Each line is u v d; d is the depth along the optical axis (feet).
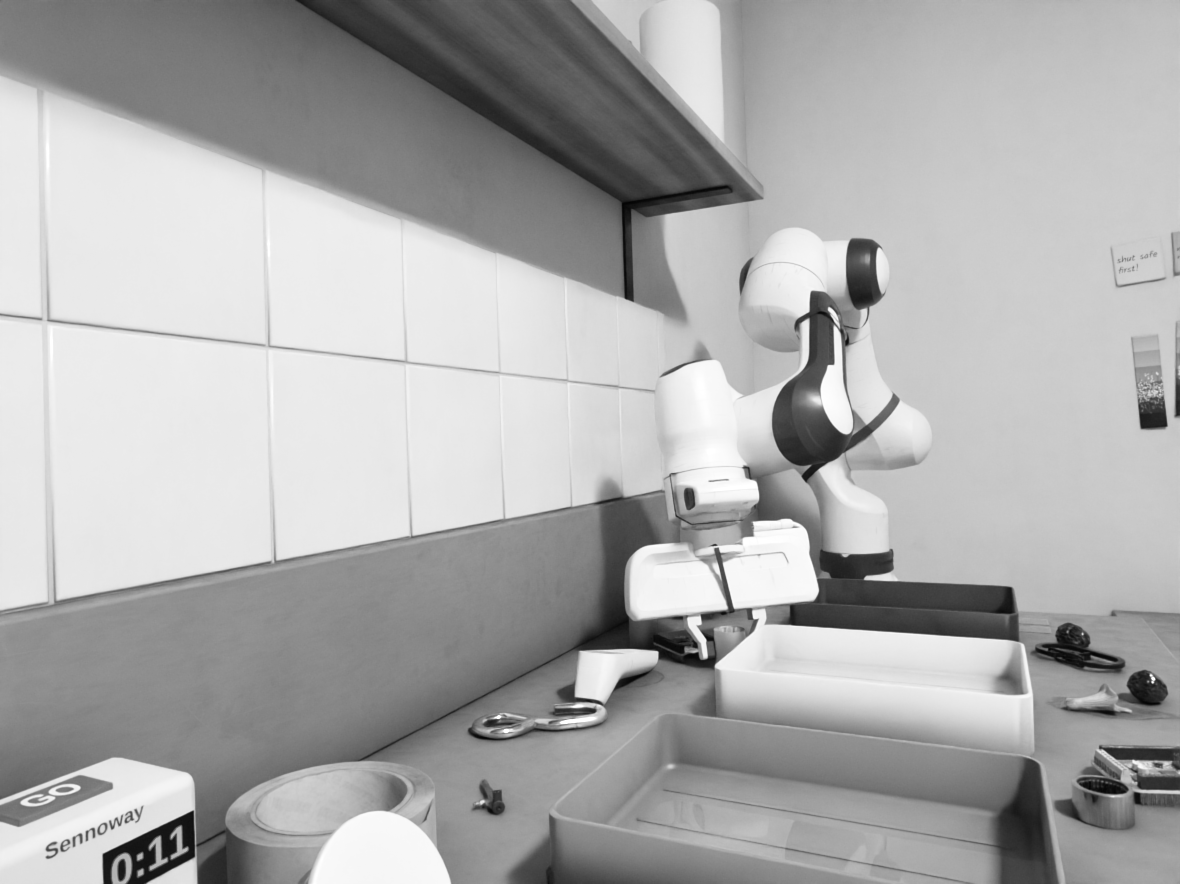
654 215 4.055
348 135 2.173
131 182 1.588
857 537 4.499
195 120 1.745
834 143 5.651
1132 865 1.451
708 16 3.593
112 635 1.469
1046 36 5.089
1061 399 5.062
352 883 1.118
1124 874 1.422
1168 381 4.822
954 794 1.613
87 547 1.488
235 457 1.792
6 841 1.035
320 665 1.925
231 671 1.698
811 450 2.856
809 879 1.182
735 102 5.692
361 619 2.056
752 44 5.898
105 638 1.457
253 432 1.838
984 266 5.247
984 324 5.248
